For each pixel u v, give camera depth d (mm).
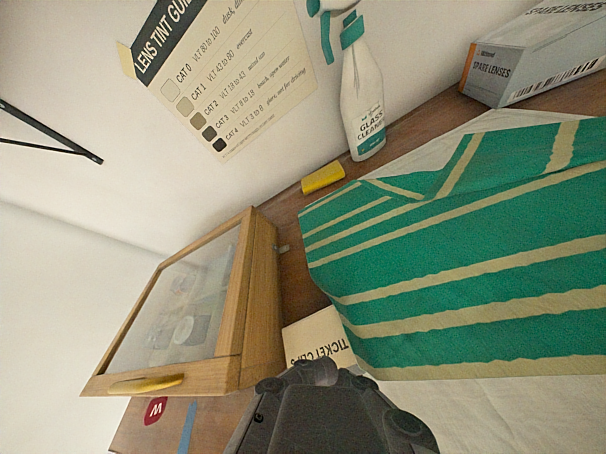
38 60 227
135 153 339
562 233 125
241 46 237
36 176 353
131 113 285
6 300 341
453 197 186
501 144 190
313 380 79
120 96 266
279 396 61
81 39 217
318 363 87
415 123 301
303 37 237
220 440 180
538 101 196
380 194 249
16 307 348
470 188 174
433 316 139
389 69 279
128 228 514
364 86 228
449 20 242
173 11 207
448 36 255
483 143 203
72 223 470
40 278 388
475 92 247
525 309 115
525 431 92
